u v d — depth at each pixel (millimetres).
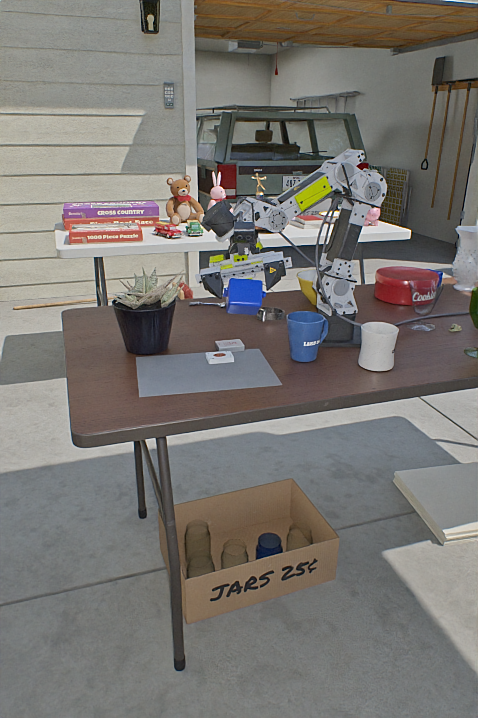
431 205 6647
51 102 3795
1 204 3940
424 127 6726
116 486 2040
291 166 5720
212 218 1162
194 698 1285
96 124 3935
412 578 1634
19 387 2806
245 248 1127
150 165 4151
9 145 3818
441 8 4007
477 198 5202
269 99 11191
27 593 1569
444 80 6300
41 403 2646
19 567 1661
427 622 1489
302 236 2744
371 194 1242
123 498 1974
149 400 1078
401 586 1605
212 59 10580
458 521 1799
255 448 2291
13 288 4181
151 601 1546
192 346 1346
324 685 1317
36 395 2725
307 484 2062
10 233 4030
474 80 5780
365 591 1587
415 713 1256
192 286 4596
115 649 1403
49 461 2189
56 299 4242
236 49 6712
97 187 4095
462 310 1635
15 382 2861
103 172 4065
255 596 1527
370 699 1286
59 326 3669
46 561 1685
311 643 1425
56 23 3637
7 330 3588
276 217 1192
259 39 5508
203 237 2689
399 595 1574
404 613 1516
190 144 4165
